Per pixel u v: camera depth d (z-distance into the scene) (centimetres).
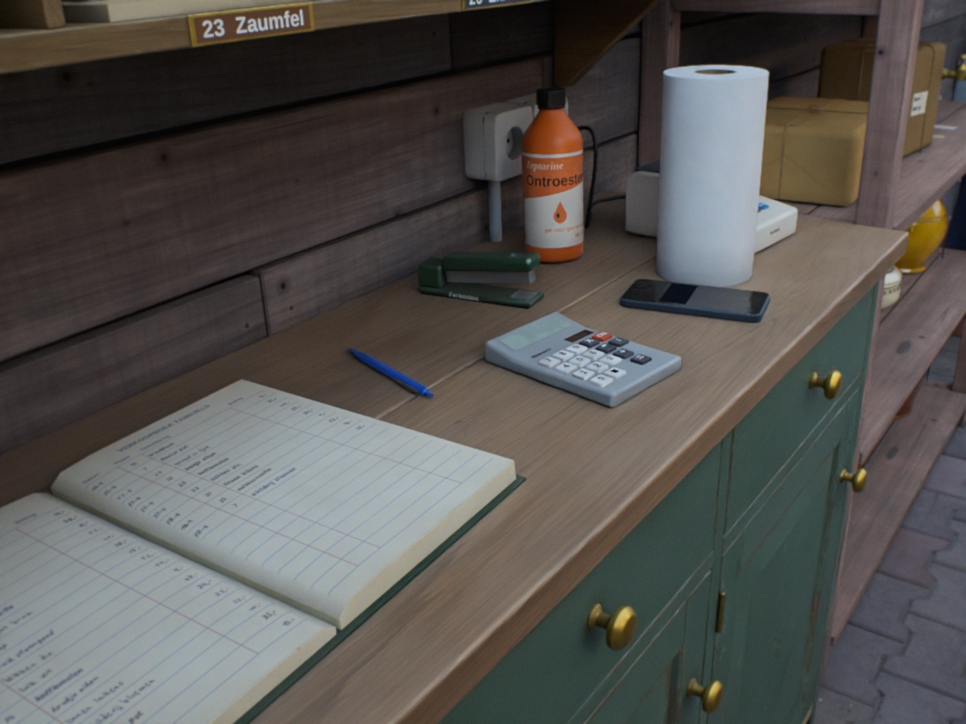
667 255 105.6
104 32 46.5
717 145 97.7
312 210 97.4
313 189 96.9
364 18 60.6
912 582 197.0
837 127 144.4
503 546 61.4
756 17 180.2
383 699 49.3
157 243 83.1
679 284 102.8
